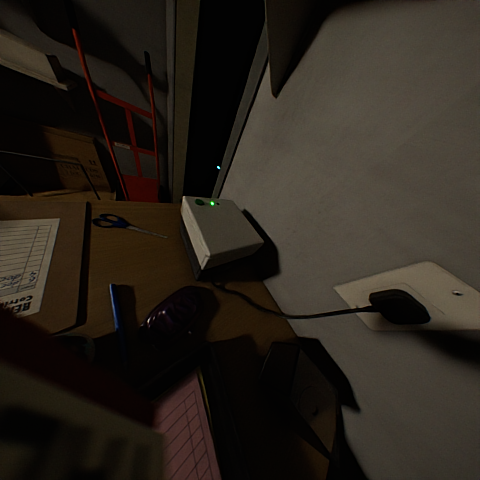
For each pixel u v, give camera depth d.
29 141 0.834
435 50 0.116
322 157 0.200
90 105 0.860
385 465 0.189
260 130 0.292
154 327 0.184
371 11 0.142
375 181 0.158
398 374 0.165
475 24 0.102
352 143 0.170
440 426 0.143
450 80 0.113
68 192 1.071
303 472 0.161
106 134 0.870
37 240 0.208
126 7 0.668
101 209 0.301
